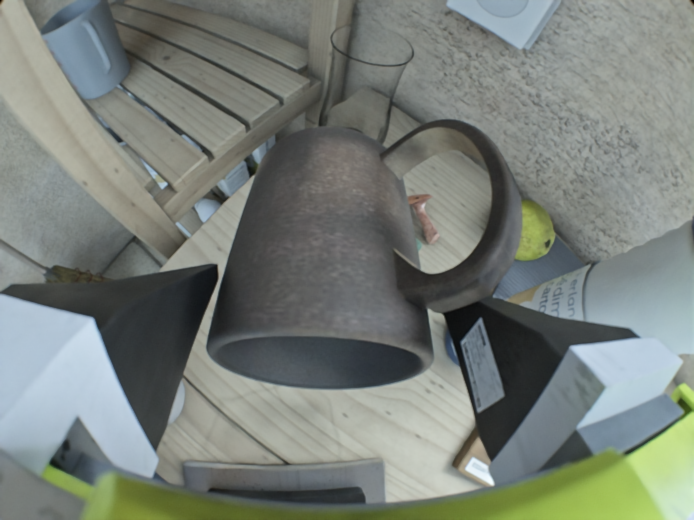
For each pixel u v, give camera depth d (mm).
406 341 76
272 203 97
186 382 240
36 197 580
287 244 83
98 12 199
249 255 87
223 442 226
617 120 201
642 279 87
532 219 268
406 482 236
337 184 98
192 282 74
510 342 60
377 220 95
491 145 80
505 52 231
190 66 336
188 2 421
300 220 88
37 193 576
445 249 318
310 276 76
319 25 290
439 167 354
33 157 506
